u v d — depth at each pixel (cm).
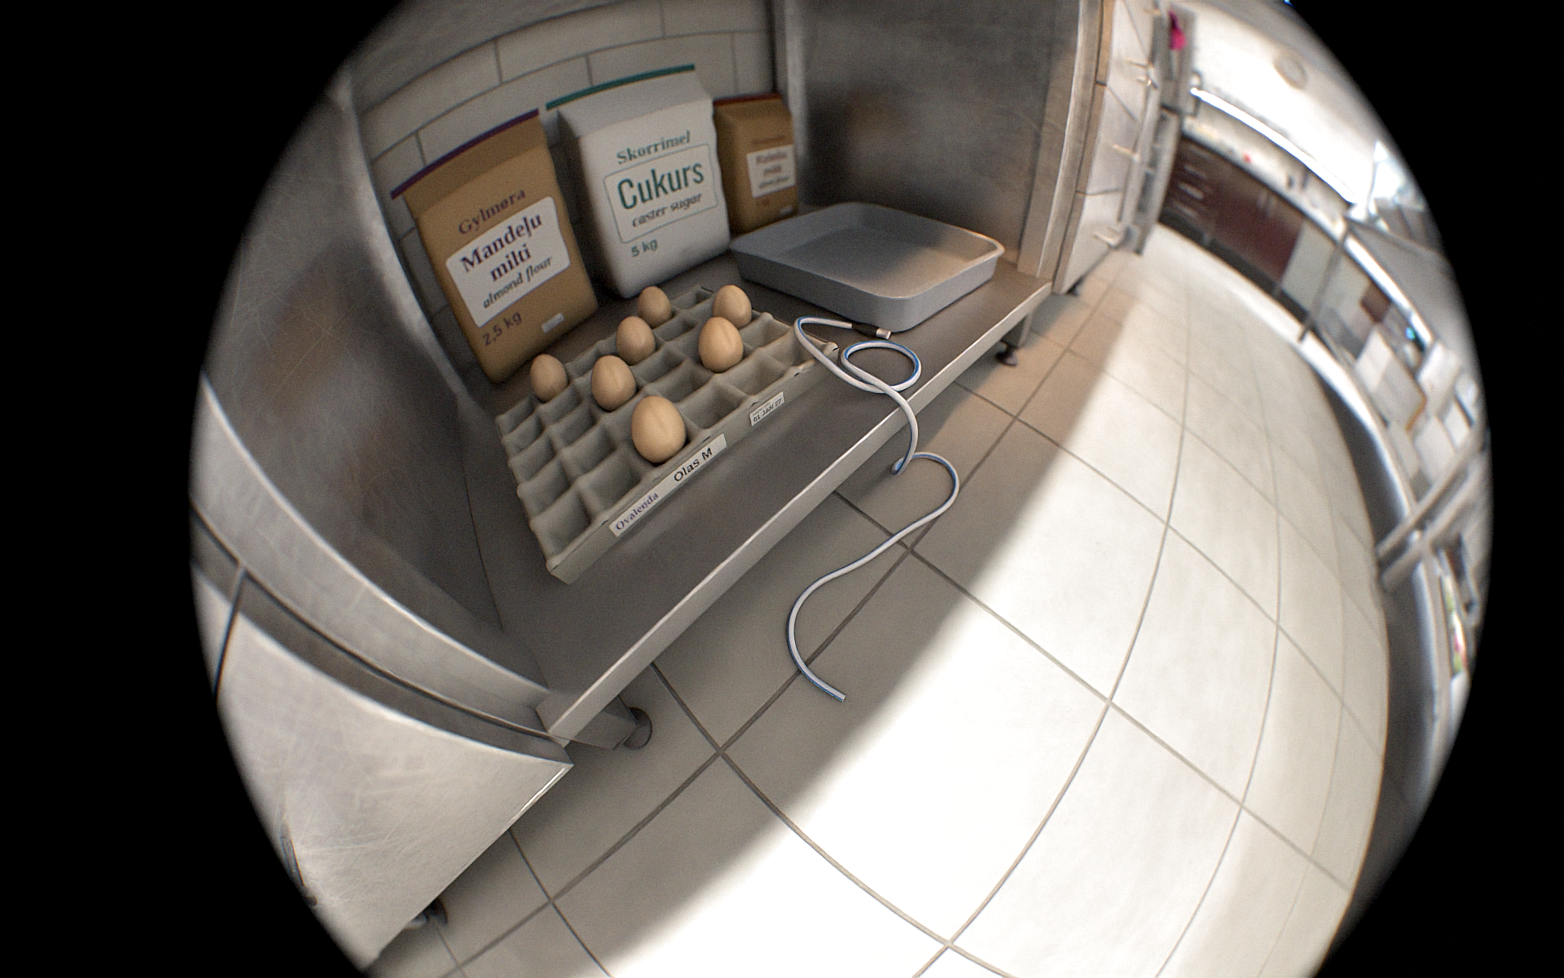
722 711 36.4
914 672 38.7
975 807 30.4
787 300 45.8
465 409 38.9
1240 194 127.4
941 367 37.3
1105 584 42.9
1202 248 186.0
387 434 16.2
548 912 20.3
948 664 39.0
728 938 22.7
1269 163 103.6
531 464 30.0
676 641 40.6
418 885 7.5
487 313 33.6
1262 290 160.9
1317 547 41.9
